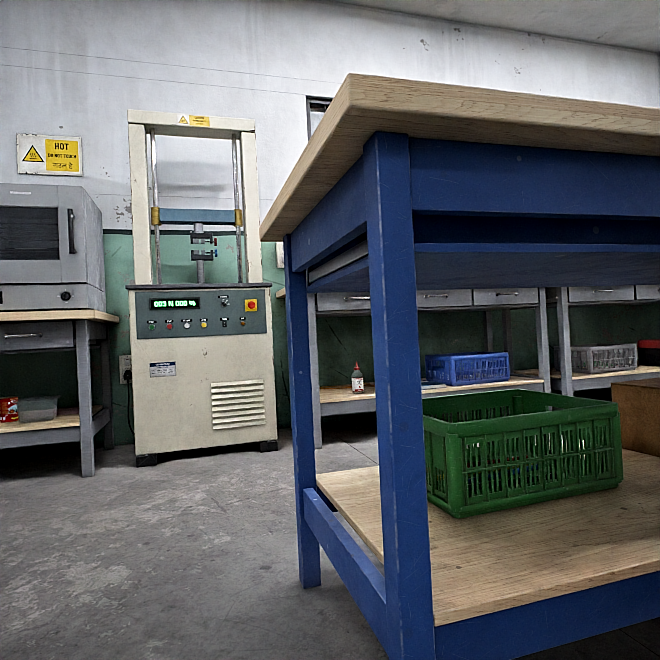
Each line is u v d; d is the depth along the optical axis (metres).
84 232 2.129
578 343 3.577
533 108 0.546
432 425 0.862
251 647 0.872
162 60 2.776
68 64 2.633
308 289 1.069
